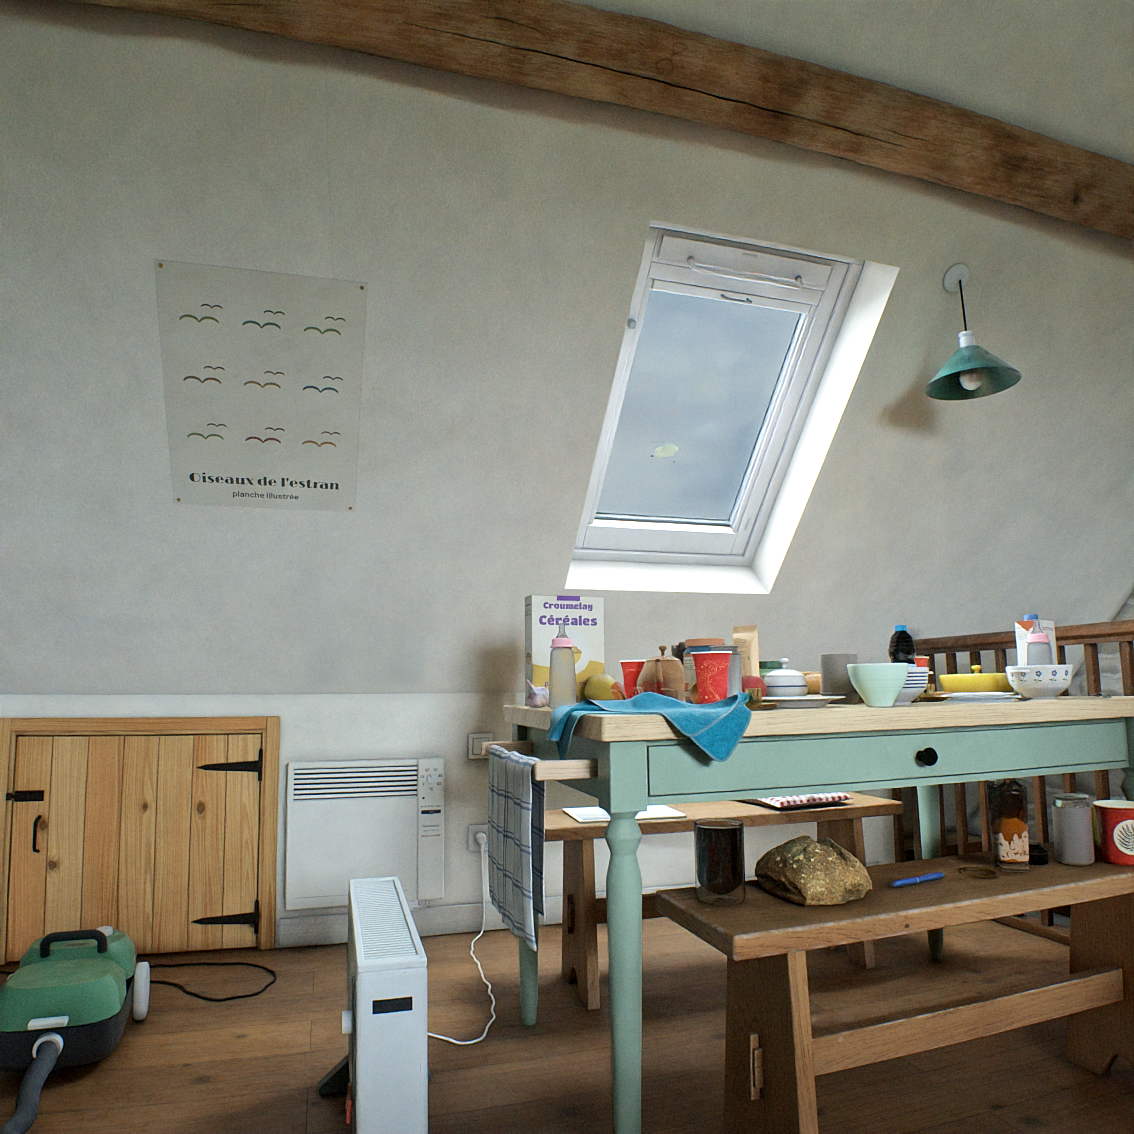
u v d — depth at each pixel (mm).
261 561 2135
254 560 2128
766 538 2665
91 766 2237
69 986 1501
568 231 1806
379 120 1587
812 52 1686
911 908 1151
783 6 1619
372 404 1946
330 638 2340
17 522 1909
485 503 2187
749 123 1683
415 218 1716
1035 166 1876
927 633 2954
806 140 1728
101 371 1749
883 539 2611
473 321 1881
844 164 1850
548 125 1664
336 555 2177
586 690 1848
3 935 2101
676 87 1610
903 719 1389
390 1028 1103
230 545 2085
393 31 1440
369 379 1907
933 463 2465
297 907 2276
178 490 1959
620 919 1212
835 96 1683
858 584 2711
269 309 1757
